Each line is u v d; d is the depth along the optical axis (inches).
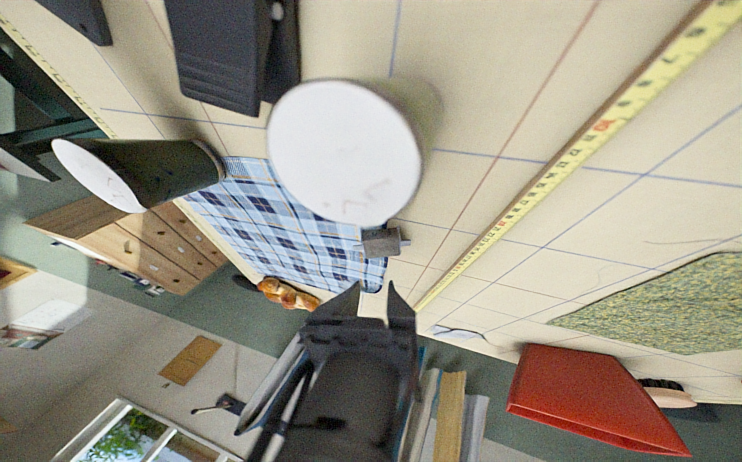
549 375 15.50
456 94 6.07
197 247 68.88
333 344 5.80
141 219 52.28
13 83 36.17
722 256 7.28
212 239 21.84
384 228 11.83
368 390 4.70
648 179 6.31
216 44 5.28
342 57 6.19
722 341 10.75
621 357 15.55
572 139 5.93
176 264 65.76
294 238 16.13
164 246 59.69
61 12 7.31
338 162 4.21
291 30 5.68
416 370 5.58
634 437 11.79
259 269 25.13
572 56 4.86
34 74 42.09
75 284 60.17
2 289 49.34
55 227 46.26
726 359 12.01
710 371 13.48
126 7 6.87
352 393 4.56
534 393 14.82
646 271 8.91
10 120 41.84
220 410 67.04
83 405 67.76
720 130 5.08
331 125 3.68
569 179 6.97
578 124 5.79
